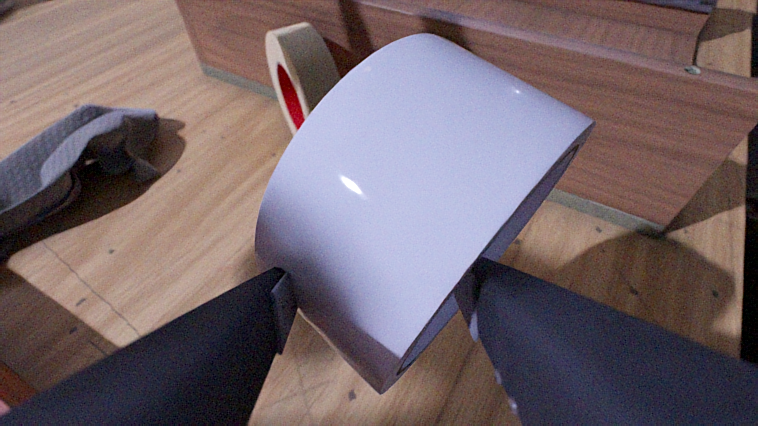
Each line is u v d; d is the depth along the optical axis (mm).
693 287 330
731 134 273
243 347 72
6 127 502
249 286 94
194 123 496
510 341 69
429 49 107
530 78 321
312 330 314
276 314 92
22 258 368
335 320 102
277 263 110
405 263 86
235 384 66
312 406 278
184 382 54
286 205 100
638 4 582
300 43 346
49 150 410
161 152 461
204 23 493
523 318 67
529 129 90
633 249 356
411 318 86
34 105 532
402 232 86
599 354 51
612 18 610
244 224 387
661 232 367
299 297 110
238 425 66
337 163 94
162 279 349
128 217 397
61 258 366
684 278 335
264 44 462
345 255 93
